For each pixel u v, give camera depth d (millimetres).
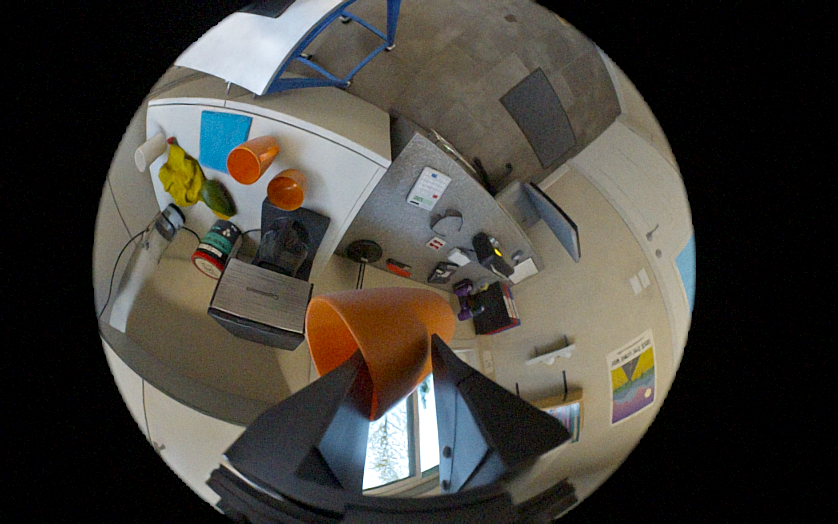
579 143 725
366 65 561
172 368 191
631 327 347
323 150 299
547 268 1033
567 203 937
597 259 684
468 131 921
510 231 726
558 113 598
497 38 288
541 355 863
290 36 73
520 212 947
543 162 997
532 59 326
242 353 410
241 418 182
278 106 219
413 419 689
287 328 266
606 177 586
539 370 838
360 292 98
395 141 624
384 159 331
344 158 320
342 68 560
